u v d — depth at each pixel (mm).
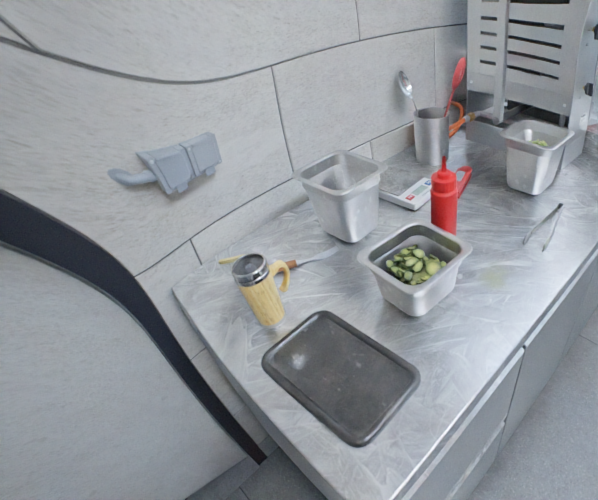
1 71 549
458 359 628
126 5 576
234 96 693
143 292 715
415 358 630
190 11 608
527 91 1004
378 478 495
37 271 659
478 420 731
